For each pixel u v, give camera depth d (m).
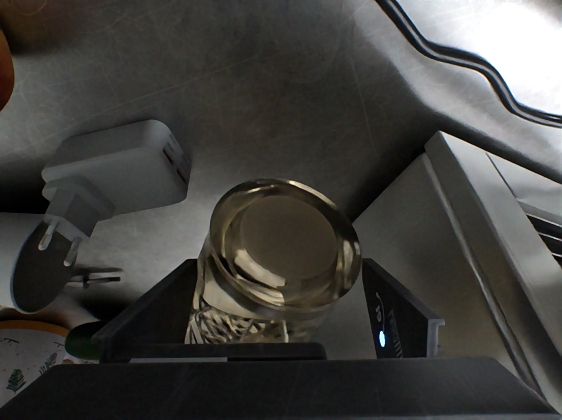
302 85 0.199
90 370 0.066
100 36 0.168
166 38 0.172
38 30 0.164
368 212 0.263
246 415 0.054
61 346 0.450
